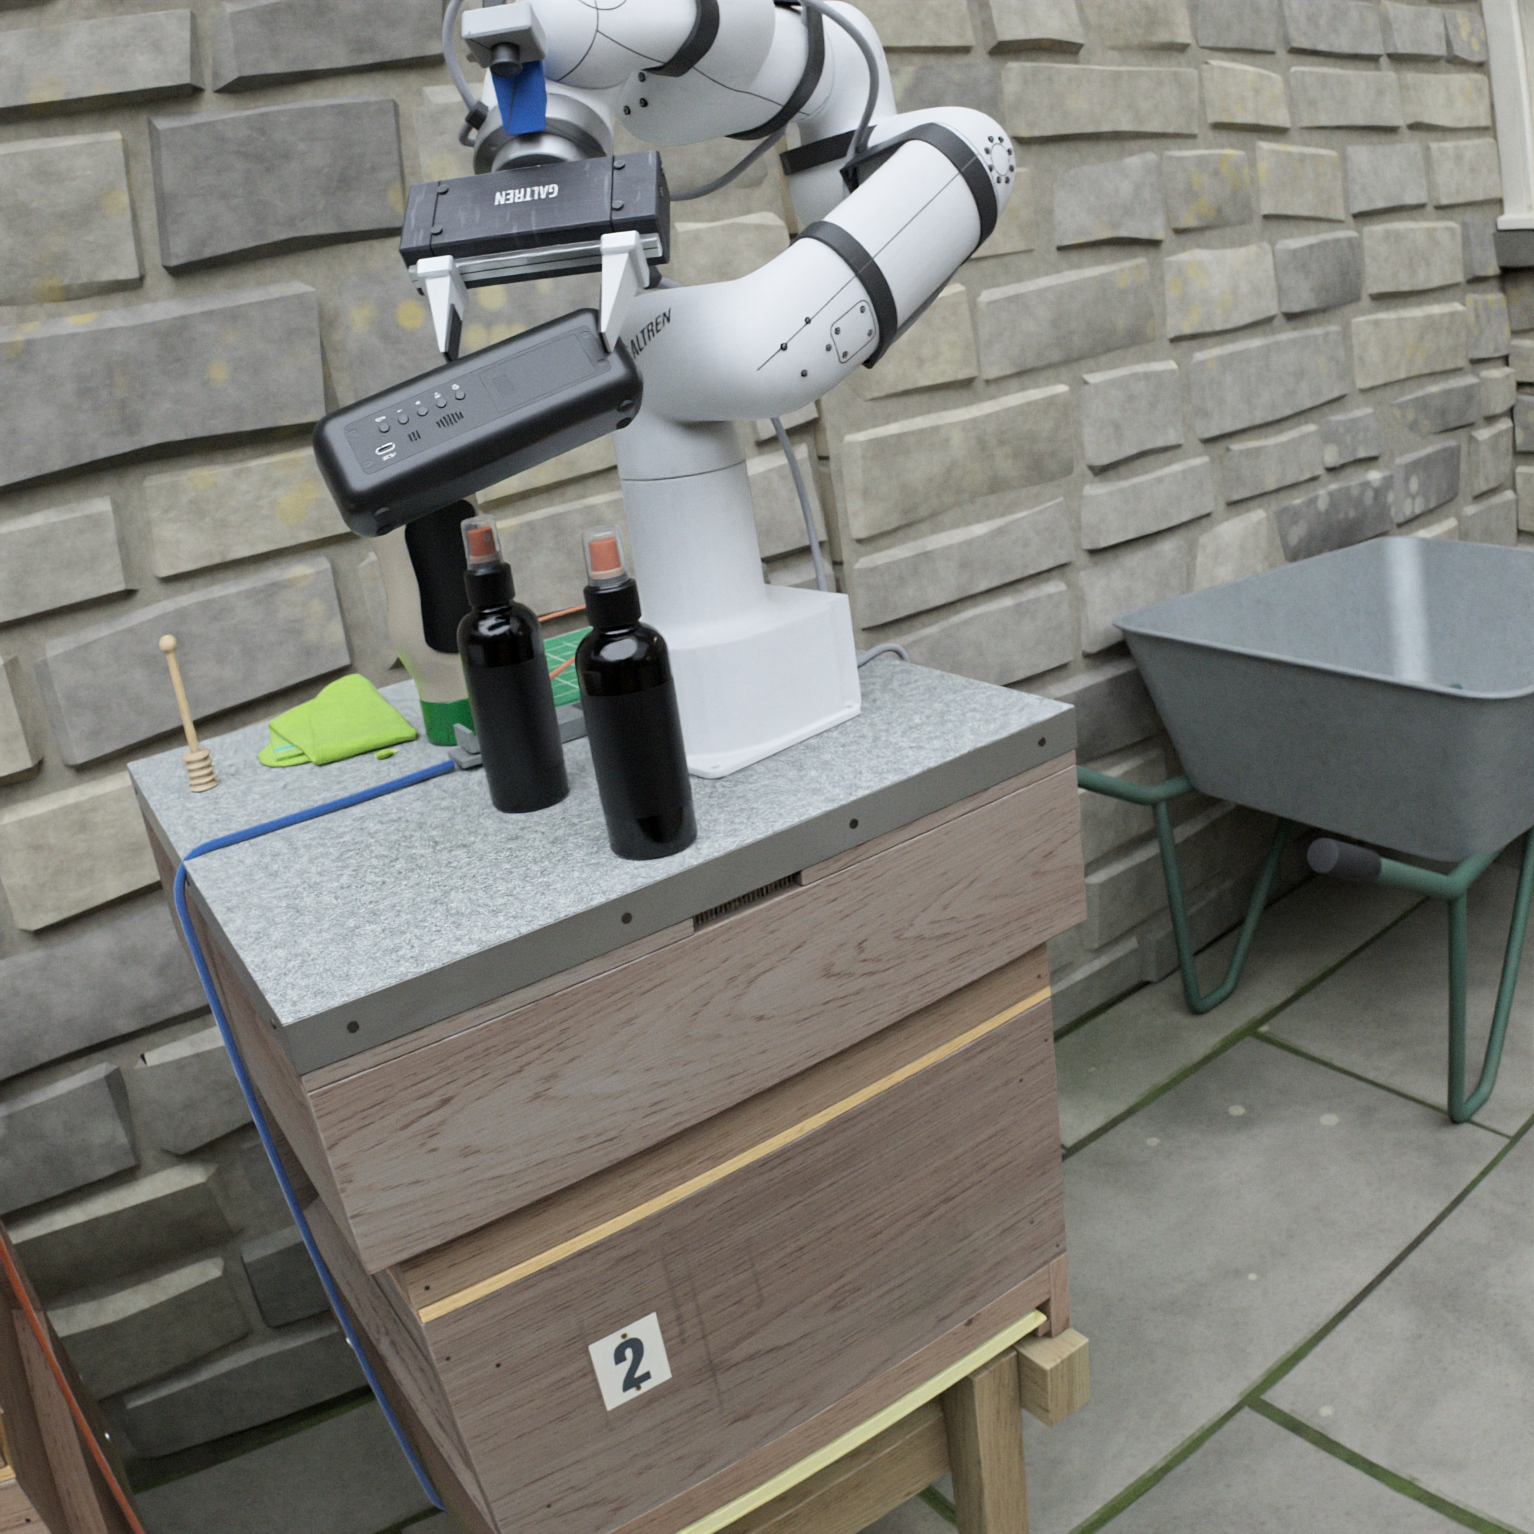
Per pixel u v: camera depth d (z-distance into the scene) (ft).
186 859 2.589
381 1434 4.397
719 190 4.963
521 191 2.306
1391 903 7.118
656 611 2.780
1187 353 6.419
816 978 2.490
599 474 4.831
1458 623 6.979
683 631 2.753
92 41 3.631
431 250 2.276
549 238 2.271
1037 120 5.638
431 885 2.348
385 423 2.099
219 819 2.796
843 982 2.529
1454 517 8.077
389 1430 4.417
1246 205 6.555
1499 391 8.163
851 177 2.838
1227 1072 5.945
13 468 3.655
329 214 4.120
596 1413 2.403
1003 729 2.715
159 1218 4.108
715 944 2.352
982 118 2.717
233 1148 4.309
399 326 4.322
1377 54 7.066
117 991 4.020
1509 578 6.753
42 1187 3.880
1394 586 7.232
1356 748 5.094
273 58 3.932
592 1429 2.402
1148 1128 5.657
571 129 2.340
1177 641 5.660
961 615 5.757
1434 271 7.582
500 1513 2.301
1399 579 7.239
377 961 2.087
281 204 4.014
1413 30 7.257
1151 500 6.310
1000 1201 2.968
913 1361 2.883
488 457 2.137
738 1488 2.636
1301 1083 5.755
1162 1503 3.714
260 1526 3.929
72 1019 3.935
